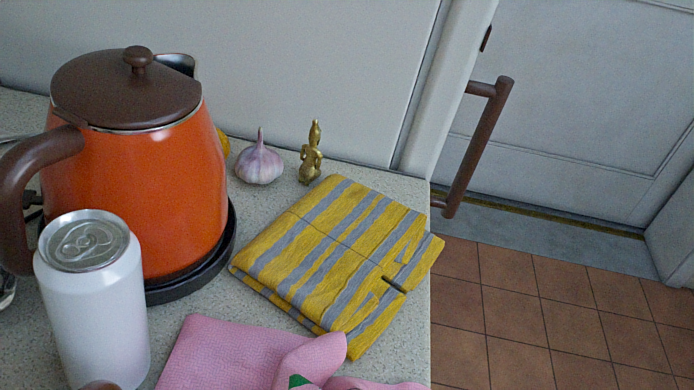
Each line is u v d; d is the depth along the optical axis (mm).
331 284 561
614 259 2064
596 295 1906
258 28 643
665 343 1801
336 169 725
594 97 1884
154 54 513
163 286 523
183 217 486
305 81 680
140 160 441
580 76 1841
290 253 582
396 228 638
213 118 736
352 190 665
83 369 412
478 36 617
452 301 1773
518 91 1904
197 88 474
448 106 678
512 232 2075
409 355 536
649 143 1973
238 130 743
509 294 1838
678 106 1866
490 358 1640
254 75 684
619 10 1685
